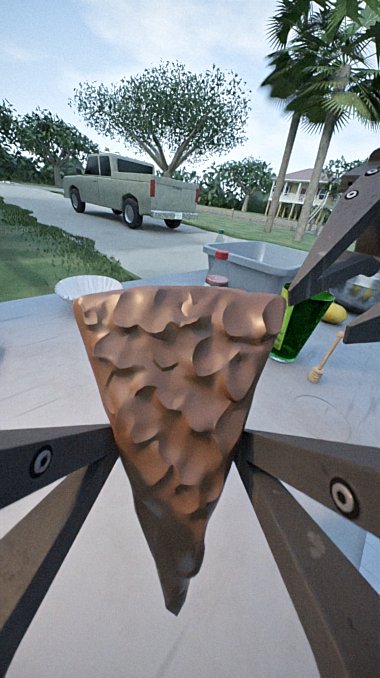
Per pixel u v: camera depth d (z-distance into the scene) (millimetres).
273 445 59
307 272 102
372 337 82
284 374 413
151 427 68
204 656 145
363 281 798
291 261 962
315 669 146
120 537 191
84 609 156
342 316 603
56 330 443
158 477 63
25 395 303
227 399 70
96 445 65
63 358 376
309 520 56
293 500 62
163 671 139
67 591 162
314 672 145
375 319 76
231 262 712
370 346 550
